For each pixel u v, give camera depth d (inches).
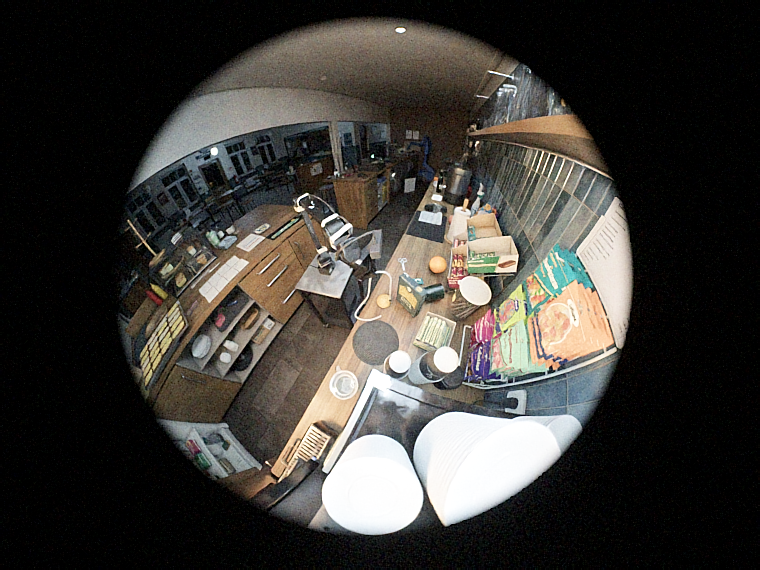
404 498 3.12
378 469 4.21
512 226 25.53
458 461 3.07
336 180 90.67
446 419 7.04
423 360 14.86
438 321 24.57
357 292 75.55
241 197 232.67
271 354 55.70
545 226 14.97
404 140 189.30
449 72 41.44
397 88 78.67
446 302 29.76
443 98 92.61
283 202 170.95
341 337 60.94
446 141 166.77
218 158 164.62
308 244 61.84
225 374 36.73
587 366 5.02
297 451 12.21
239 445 28.92
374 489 3.56
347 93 86.92
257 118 49.66
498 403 13.09
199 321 27.52
